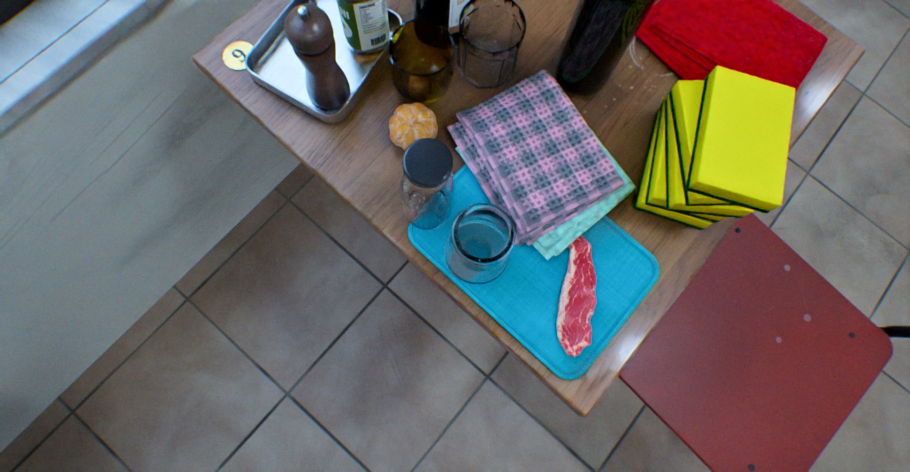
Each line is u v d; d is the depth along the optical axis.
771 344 0.981
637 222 0.710
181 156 1.062
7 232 0.848
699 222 0.692
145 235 1.141
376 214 0.688
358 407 1.333
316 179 1.478
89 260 1.050
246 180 1.320
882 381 1.442
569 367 0.651
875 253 1.537
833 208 1.565
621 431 1.362
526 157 0.690
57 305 1.064
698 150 0.599
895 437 1.406
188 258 1.348
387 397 1.343
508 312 0.663
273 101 0.719
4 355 1.037
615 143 0.738
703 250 0.706
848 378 0.975
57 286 1.026
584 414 0.643
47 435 1.270
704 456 0.922
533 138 0.698
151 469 1.265
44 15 0.724
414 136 0.678
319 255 1.424
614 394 1.384
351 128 0.716
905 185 1.601
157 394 1.309
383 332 1.384
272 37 0.729
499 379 1.374
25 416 1.236
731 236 1.030
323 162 0.701
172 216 1.173
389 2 0.771
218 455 1.283
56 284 1.020
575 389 0.649
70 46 0.715
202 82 0.971
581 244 0.682
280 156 1.375
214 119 1.068
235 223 1.421
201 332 1.353
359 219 1.457
